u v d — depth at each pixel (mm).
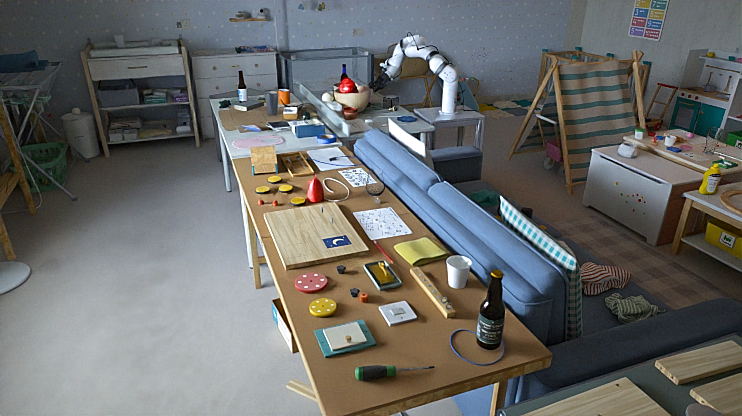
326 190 2310
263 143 2887
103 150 4975
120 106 4689
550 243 1622
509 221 1826
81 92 4984
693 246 3107
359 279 1668
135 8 4852
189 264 3124
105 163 4659
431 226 1995
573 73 4075
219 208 3826
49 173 4313
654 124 5577
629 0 5979
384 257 1792
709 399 1219
